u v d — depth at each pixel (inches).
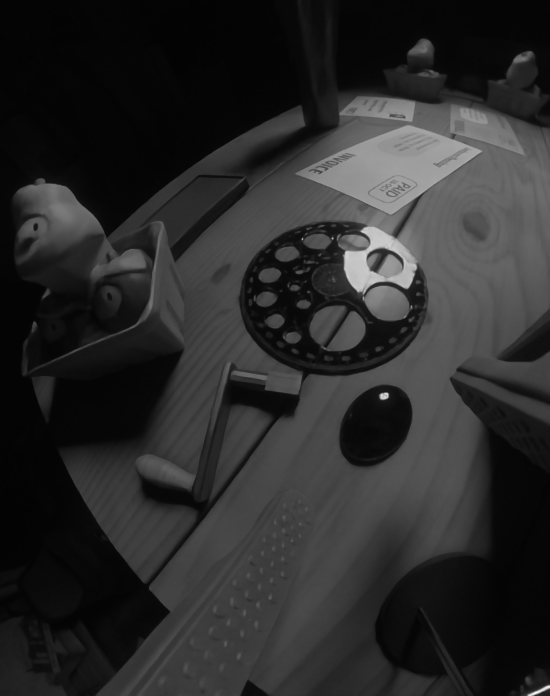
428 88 10.69
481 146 7.90
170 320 4.82
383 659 2.24
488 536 2.84
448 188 6.63
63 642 13.56
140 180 14.97
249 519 3.88
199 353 5.54
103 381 5.79
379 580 2.99
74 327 4.43
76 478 4.72
